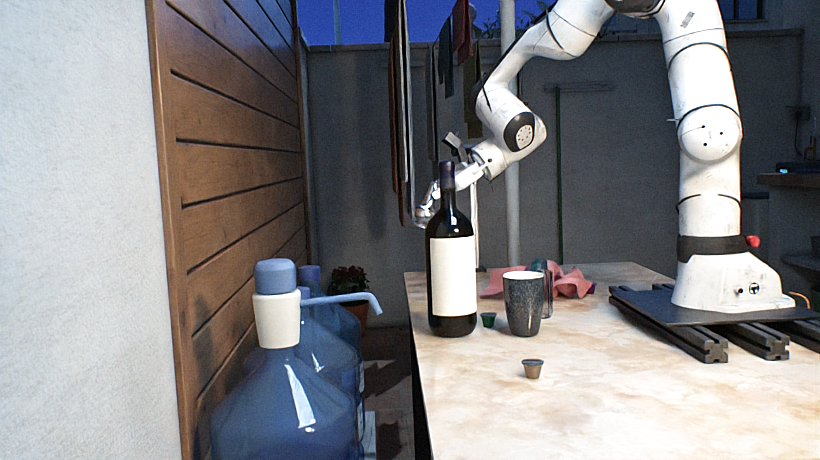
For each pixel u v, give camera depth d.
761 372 1.074
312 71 4.193
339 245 4.313
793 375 1.054
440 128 4.273
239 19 1.987
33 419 0.690
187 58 1.379
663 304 1.365
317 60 4.188
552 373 1.113
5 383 0.642
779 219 3.835
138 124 1.049
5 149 0.662
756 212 4.072
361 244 4.320
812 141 4.280
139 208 1.035
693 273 1.322
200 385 1.361
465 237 1.333
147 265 1.059
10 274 0.660
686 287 1.334
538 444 0.845
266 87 2.458
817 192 3.831
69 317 0.782
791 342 1.227
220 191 1.625
